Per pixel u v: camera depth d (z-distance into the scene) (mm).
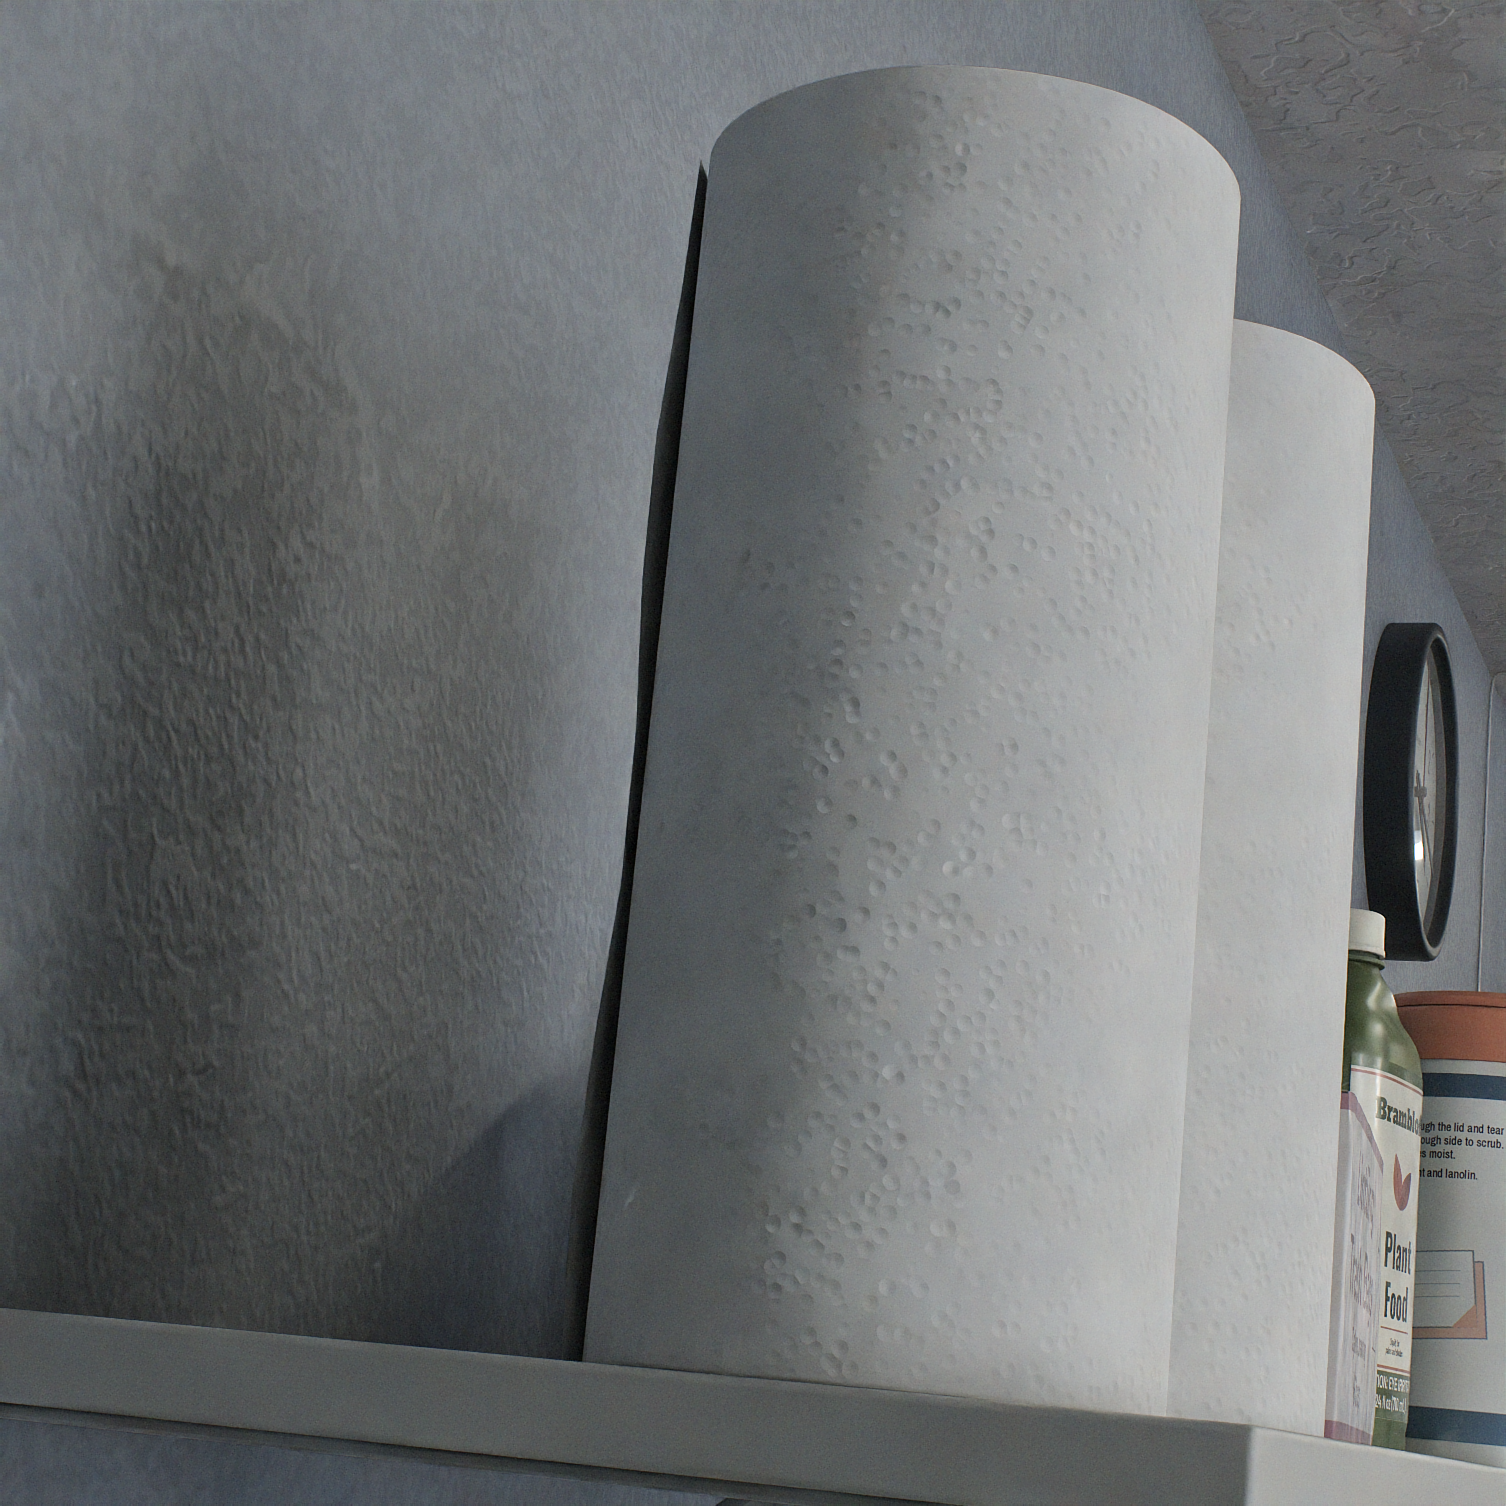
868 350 611
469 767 885
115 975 707
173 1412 582
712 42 1063
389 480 835
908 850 583
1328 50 1855
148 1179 722
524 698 920
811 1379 561
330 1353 573
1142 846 604
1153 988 604
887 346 610
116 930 708
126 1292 713
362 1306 825
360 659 820
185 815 736
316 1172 800
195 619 740
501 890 906
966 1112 573
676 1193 586
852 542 601
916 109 622
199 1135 744
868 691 592
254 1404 576
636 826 655
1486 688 3202
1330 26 1824
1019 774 590
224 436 752
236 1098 760
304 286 789
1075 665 599
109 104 701
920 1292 564
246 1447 767
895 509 601
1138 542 613
